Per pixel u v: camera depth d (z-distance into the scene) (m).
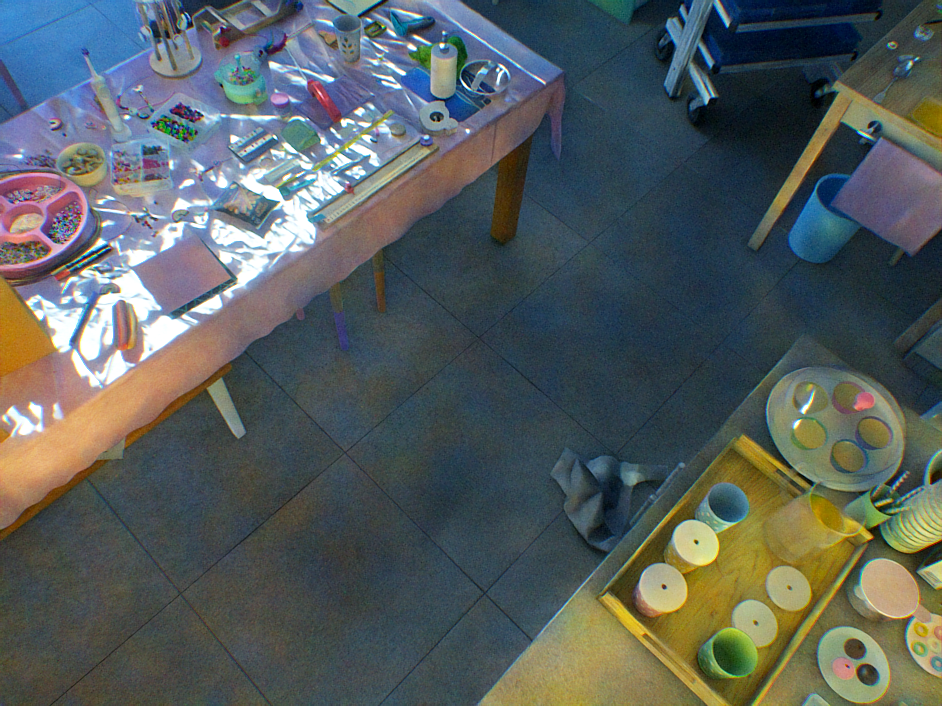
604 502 2.253
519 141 2.238
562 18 3.470
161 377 1.680
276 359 2.477
